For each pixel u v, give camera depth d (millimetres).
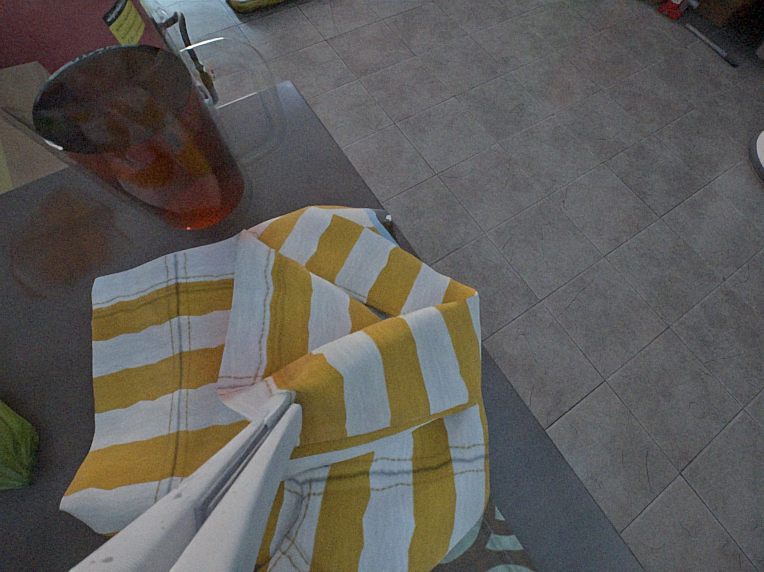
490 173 1095
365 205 200
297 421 93
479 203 1049
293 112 226
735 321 936
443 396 132
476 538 138
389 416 123
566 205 1060
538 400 835
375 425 122
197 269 164
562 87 1265
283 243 165
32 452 137
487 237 1004
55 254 180
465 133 1156
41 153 377
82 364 160
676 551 726
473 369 139
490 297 933
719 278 986
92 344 158
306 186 204
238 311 139
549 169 1112
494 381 165
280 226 171
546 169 1112
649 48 1379
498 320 909
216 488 61
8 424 135
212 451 132
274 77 1220
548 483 149
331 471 129
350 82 1226
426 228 1007
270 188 202
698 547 730
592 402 838
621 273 978
